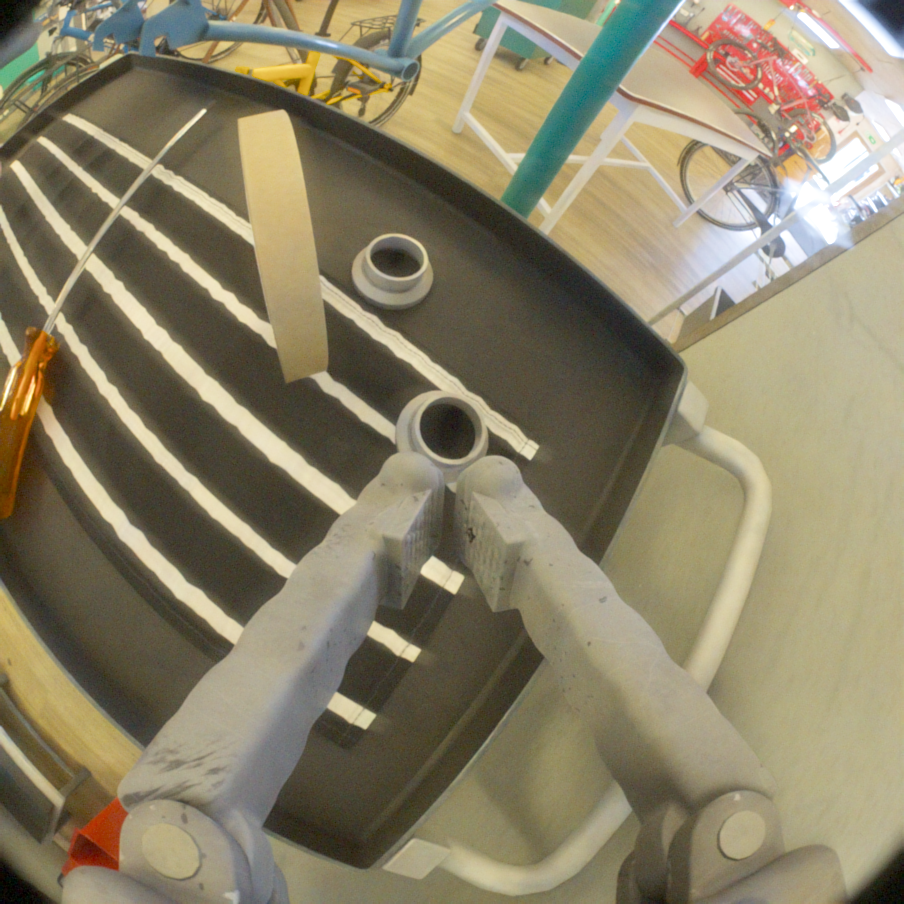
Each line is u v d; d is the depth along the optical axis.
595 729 0.066
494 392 0.222
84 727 0.619
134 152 0.191
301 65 0.780
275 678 0.058
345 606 0.080
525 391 0.228
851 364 0.207
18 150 0.147
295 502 0.181
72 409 0.153
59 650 0.110
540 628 0.090
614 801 0.141
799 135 2.540
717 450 0.235
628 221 1.634
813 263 0.307
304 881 0.283
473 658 0.187
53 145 0.165
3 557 0.113
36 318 0.151
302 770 0.149
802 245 2.686
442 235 0.239
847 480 0.172
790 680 0.135
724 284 1.781
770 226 1.591
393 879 0.222
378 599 0.101
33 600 0.117
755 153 1.102
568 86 0.322
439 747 0.170
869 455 0.160
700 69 2.762
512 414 0.222
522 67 1.845
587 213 1.553
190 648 0.151
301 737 0.060
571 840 0.135
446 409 0.211
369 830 0.146
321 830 0.137
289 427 0.187
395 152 0.227
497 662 0.189
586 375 0.243
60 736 0.565
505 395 0.224
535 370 0.233
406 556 0.101
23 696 0.545
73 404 0.154
